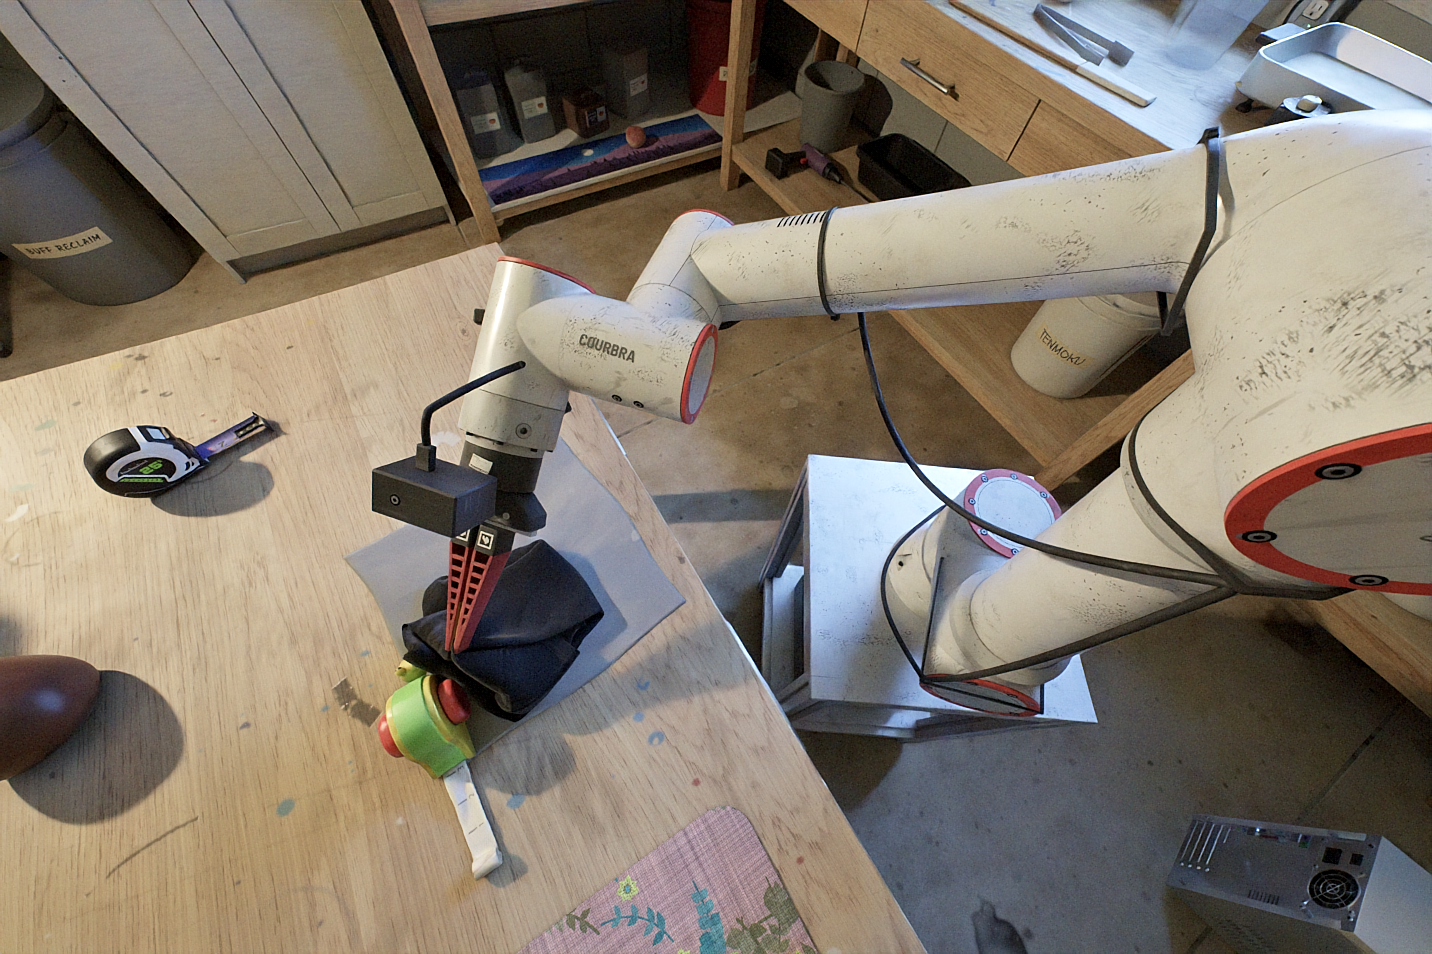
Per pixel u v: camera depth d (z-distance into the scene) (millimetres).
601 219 2152
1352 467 185
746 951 420
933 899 1126
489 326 397
